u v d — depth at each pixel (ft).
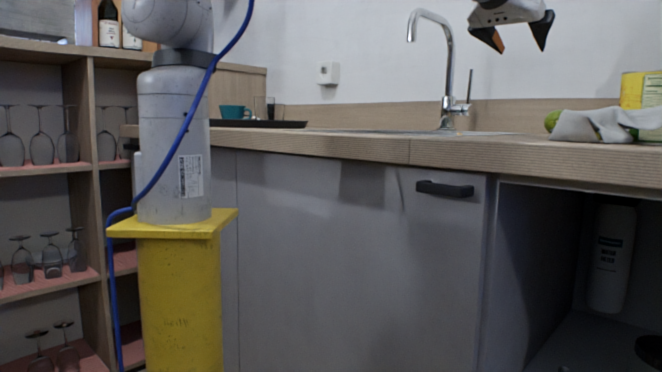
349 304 2.549
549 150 1.595
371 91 4.704
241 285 3.363
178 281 1.824
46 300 5.157
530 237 2.342
